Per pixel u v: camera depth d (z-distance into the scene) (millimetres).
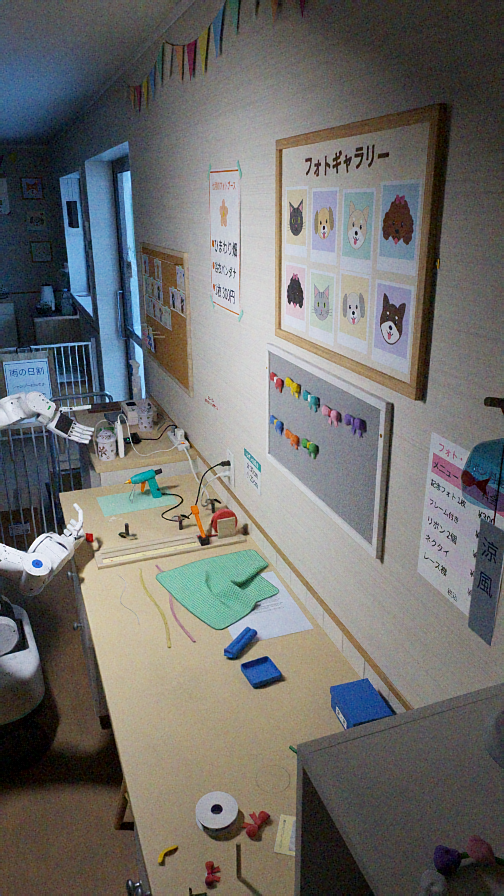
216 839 1137
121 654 1605
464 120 955
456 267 1015
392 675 1379
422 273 1072
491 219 930
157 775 1265
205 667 1558
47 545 1835
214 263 2149
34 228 7437
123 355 5244
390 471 1279
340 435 1441
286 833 1145
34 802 2123
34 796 2144
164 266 2780
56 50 2757
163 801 1210
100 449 2613
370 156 1189
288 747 1327
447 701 859
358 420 1327
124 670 1550
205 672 1541
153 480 2416
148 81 2667
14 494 3810
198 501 2422
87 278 6797
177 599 1818
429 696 1252
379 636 1411
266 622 1720
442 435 1105
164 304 2872
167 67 2338
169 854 1112
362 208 1238
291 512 1800
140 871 1388
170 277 2706
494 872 640
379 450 1279
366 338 1287
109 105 3528
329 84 1306
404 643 1315
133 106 2958
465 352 1021
